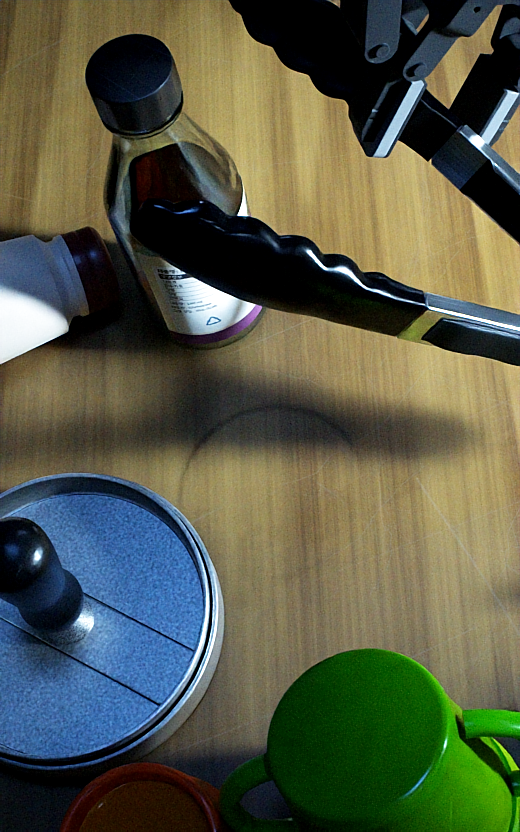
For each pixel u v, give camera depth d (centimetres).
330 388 59.3
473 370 58.6
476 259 61.1
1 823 52.8
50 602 50.1
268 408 59.3
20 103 69.3
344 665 44.0
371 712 42.6
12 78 70.2
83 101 68.7
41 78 69.9
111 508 56.9
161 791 47.5
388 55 45.1
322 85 50.9
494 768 44.4
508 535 55.0
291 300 43.2
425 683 42.5
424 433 57.6
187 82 68.2
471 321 45.0
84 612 54.2
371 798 40.7
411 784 40.5
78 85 69.3
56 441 60.1
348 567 55.5
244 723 53.2
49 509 57.3
